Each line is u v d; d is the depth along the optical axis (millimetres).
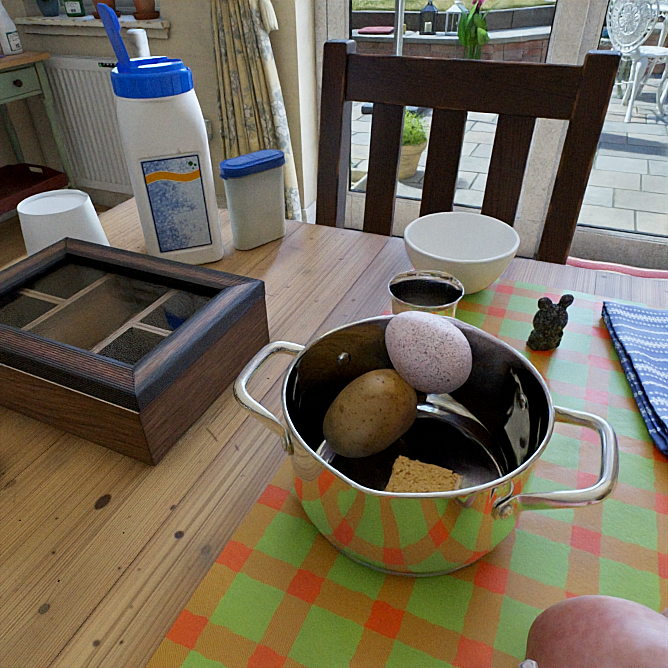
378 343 473
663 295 673
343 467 455
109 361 464
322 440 480
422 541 340
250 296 552
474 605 365
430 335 412
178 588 381
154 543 411
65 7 2482
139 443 460
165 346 479
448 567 361
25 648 351
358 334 461
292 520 423
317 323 644
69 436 504
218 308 528
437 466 424
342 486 332
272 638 351
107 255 626
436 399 498
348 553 376
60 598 378
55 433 508
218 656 343
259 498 441
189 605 370
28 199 754
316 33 2200
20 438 504
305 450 341
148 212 705
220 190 2624
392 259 770
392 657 340
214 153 2524
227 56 2104
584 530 409
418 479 415
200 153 687
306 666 337
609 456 348
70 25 2413
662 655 250
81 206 728
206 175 705
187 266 599
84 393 457
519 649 342
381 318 458
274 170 770
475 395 471
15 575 392
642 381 516
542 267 739
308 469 358
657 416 487
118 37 606
